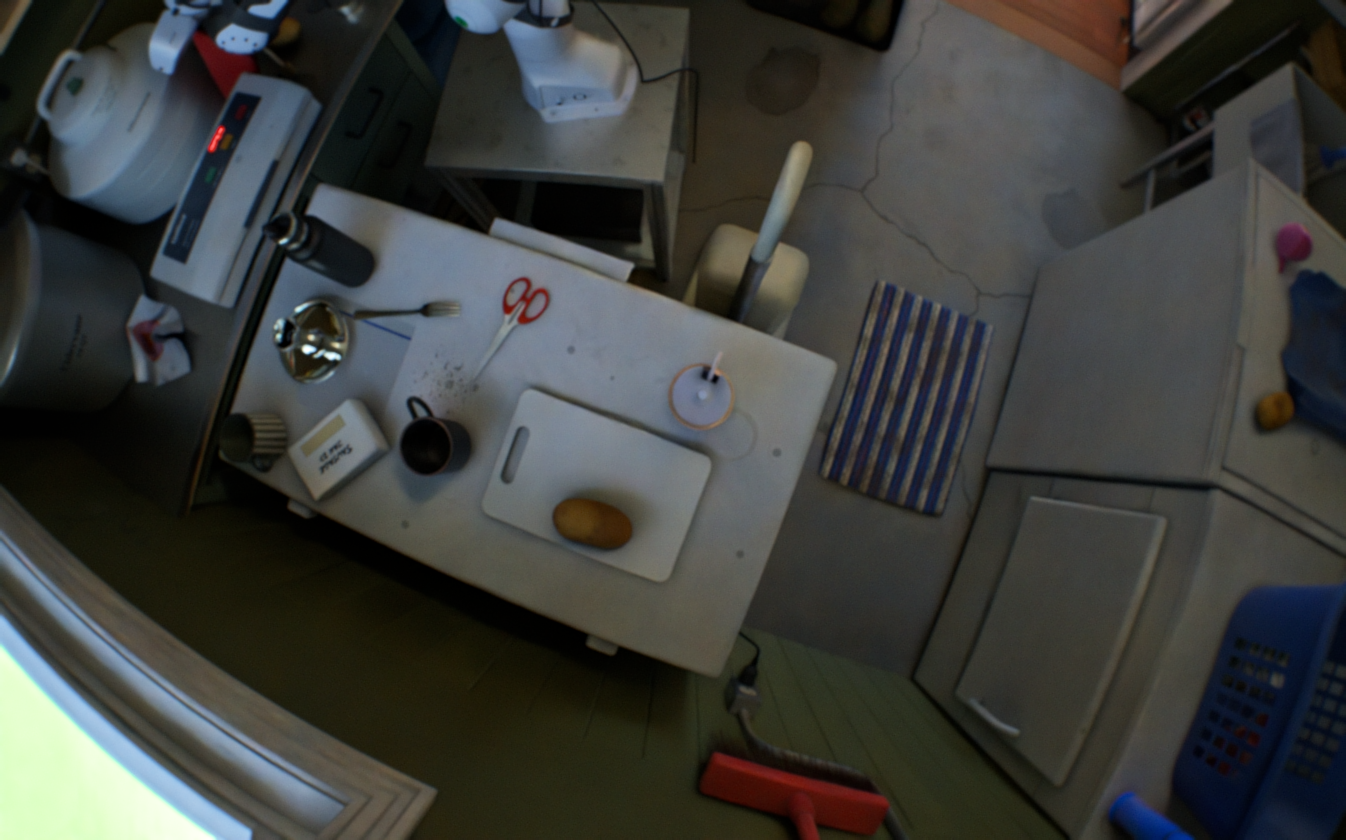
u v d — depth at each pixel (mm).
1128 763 780
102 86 605
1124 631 899
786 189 658
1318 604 596
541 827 552
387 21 902
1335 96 947
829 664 1574
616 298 895
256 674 581
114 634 475
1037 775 970
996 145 1785
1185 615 795
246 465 882
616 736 817
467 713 723
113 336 757
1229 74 1363
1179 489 913
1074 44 1812
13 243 548
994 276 1759
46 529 562
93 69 594
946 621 1613
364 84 963
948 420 1728
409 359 891
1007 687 1166
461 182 1138
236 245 792
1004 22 1815
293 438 885
